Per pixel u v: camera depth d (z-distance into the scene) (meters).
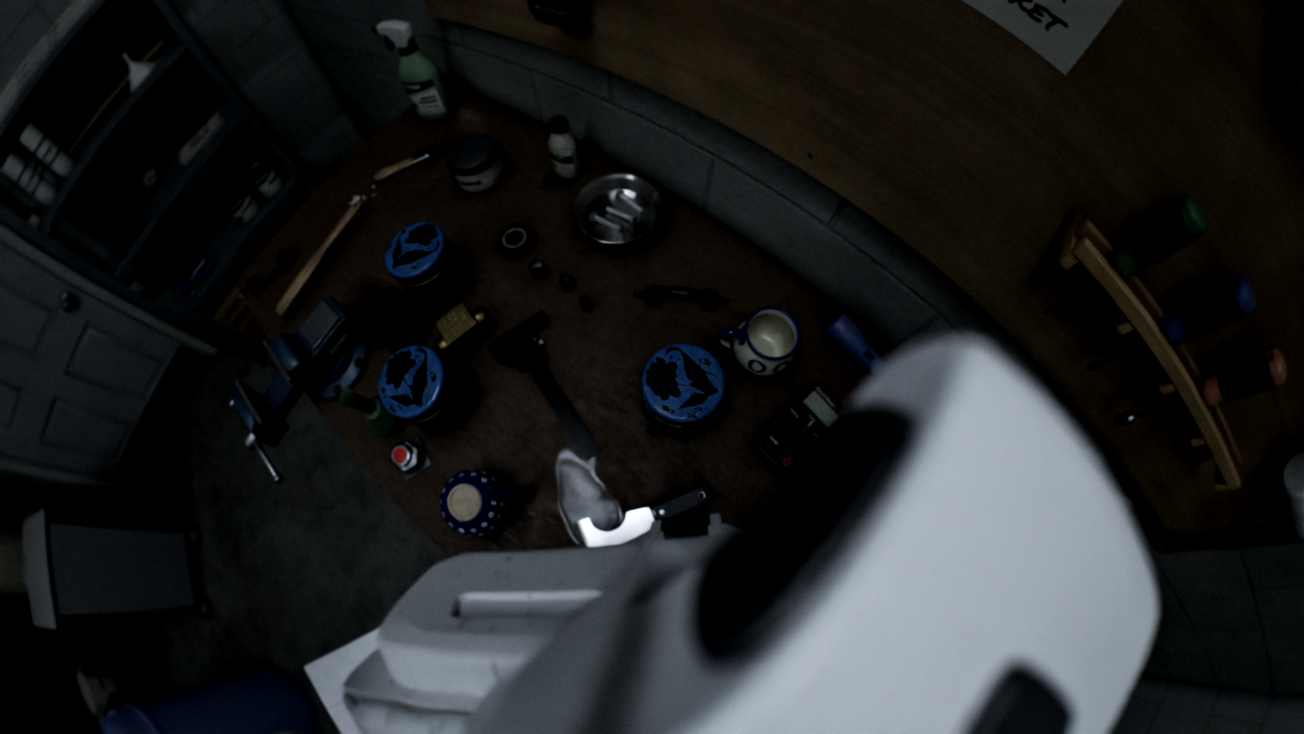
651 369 0.539
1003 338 0.481
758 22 0.343
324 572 1.383
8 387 0.475
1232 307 0.137
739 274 0.700
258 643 1.287
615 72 0.530
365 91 1.172
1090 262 0.239
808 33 0.322
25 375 0.558
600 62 0.527
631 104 0.601
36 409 0.648
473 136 0.688
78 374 0.851
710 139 0.572
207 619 1.286
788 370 0.663
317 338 0.571
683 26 0.399
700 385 0.535
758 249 0.713
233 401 0.525
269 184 1.140
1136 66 0.126
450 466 0.622
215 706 0.830
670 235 0.716
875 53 0.297
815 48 0.333
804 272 0.691
